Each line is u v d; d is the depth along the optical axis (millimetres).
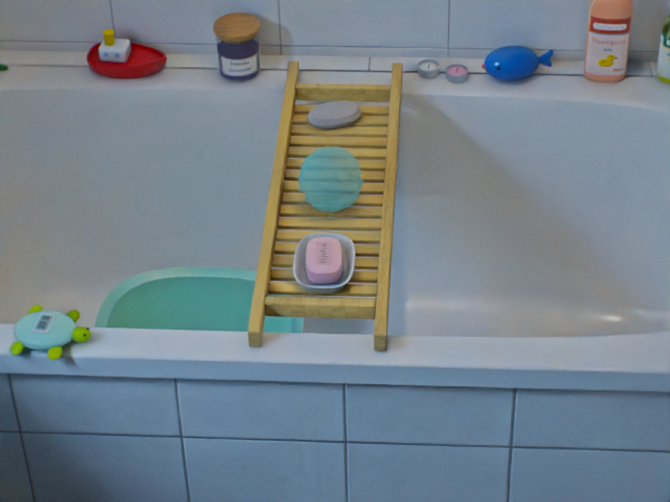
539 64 3012
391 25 2996
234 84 2983
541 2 2947
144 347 2467
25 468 2643
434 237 3099
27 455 2623
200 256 3148
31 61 3053
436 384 2449
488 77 2983
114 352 2460
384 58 3037
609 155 2968
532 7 2954
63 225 3121
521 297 3123
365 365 2434
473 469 2580
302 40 3028
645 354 2433
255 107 2983
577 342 2456
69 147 3044
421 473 2593
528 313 3113
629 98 2924
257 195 3079
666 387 2424
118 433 2578
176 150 3040
